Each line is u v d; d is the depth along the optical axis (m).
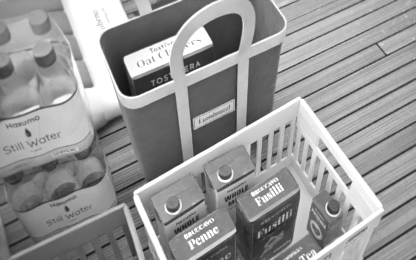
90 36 1.294
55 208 0.946
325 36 1.376
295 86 1.275
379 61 1.325
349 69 1.309
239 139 0.936
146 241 1.036
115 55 0.956
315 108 1.235
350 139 1.184
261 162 1.146
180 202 0.853
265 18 1.007
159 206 0.851
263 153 1.160
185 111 0.916
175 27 0.988
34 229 0.962
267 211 0.850
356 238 0.846
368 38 1.373
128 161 1.144
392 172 1.134
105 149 1.162
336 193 0.973
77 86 0.791
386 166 1.143
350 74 1.299
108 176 0.982
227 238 0.823
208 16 0.740
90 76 1.195
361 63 1.321
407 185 1.116
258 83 0.988
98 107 1.140
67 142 0.834
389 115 1.225
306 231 1.043
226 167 0.880
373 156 1.158
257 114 1.067
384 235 1.049
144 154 0.956
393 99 1.253
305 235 0.952
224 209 0.852
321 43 1.361
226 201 0.914
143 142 0.922
